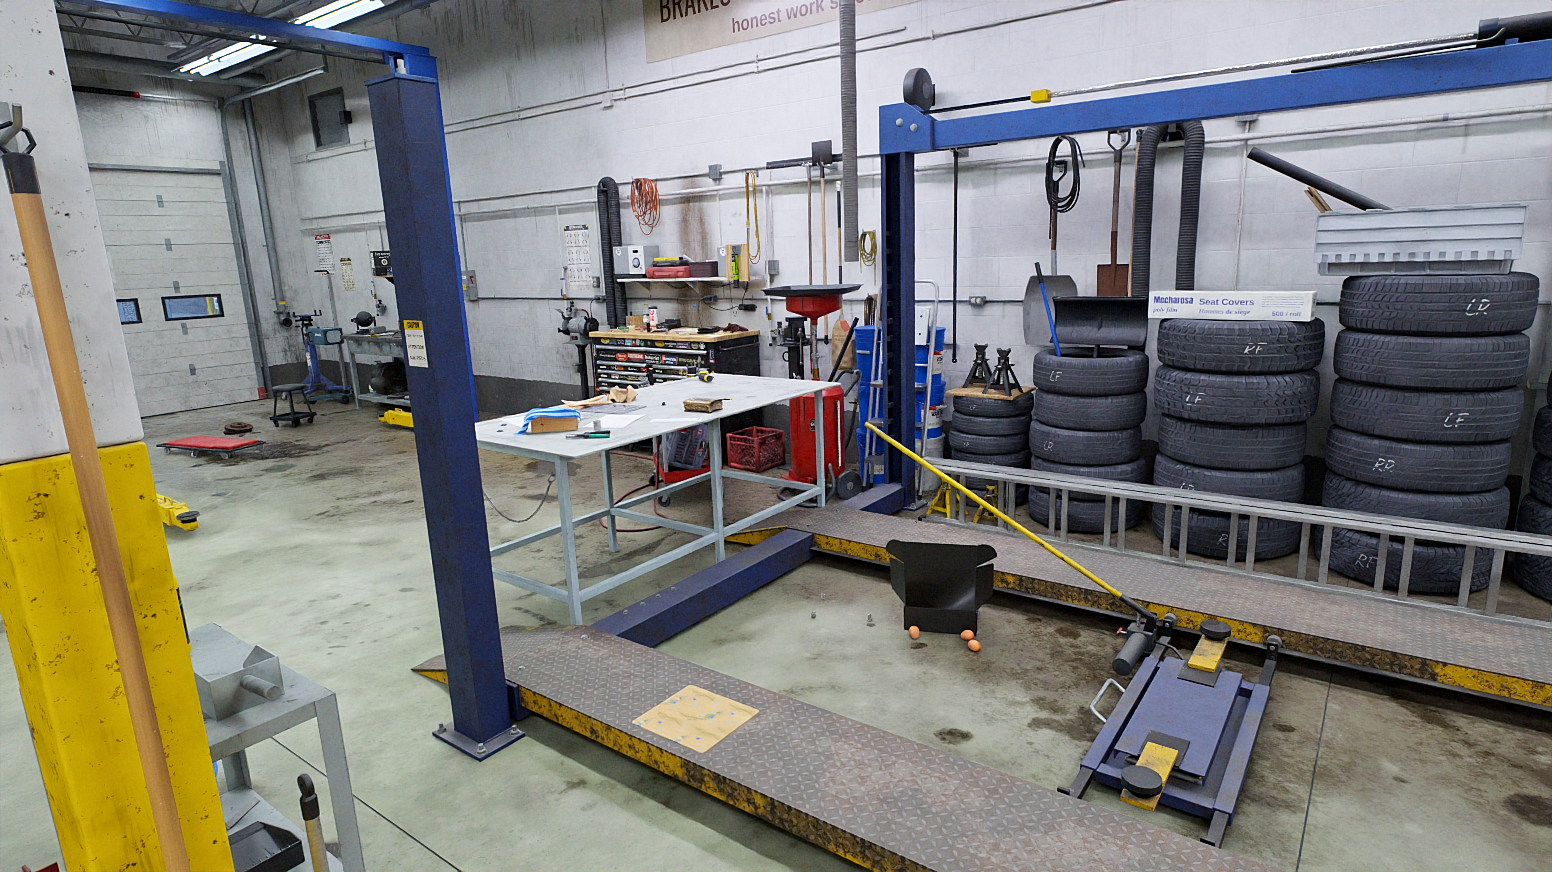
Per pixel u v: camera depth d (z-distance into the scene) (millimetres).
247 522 5741
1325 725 2915
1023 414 5354
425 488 2849
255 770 2893
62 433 976
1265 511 4006
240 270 10769
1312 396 4210
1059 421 4850
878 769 2482
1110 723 2846
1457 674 2953
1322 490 4772
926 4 5591
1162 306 4488
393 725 3142
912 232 5154
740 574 4087
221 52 8962
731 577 4032
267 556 5045
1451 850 2311
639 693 2964
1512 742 2779
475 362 9529
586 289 8158
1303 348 4120
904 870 2132
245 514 5931
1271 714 2994
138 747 1025
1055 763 2761
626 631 3492
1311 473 4788
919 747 2583
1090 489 4477
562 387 8682
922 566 3602
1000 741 2895
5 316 926
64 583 991
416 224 2580
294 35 6958
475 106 8629
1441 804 2496
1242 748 2680
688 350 6633
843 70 4979
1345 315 4047
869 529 4588
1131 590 3667
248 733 1397
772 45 6366
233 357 10804
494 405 9472
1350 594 3848
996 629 3731
